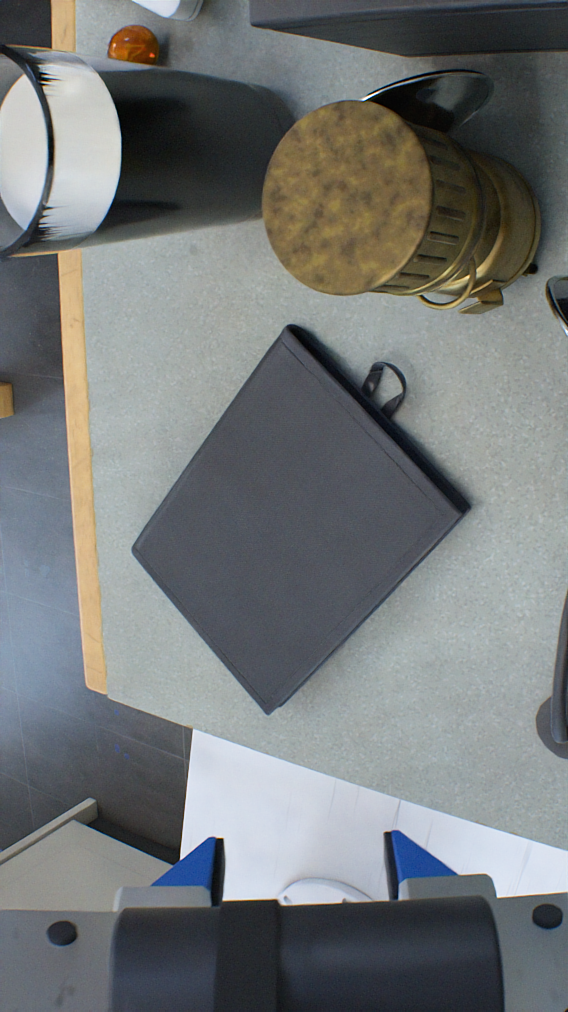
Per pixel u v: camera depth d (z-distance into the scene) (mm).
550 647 408
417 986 166
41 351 1868
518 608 413
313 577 451
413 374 416
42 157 353
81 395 524
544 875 643
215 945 172
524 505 401
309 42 406
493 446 403
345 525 436
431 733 450
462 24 295
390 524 423
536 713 418
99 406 518
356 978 167
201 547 484
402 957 169
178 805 1944
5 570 2072
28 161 357
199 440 486
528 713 420
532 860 646
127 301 492
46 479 1938
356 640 462
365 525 430
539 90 359
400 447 423
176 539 492
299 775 742
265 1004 157
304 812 748
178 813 1949
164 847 1993
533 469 396
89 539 545
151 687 544
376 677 460
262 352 455
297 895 759
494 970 166
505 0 258
